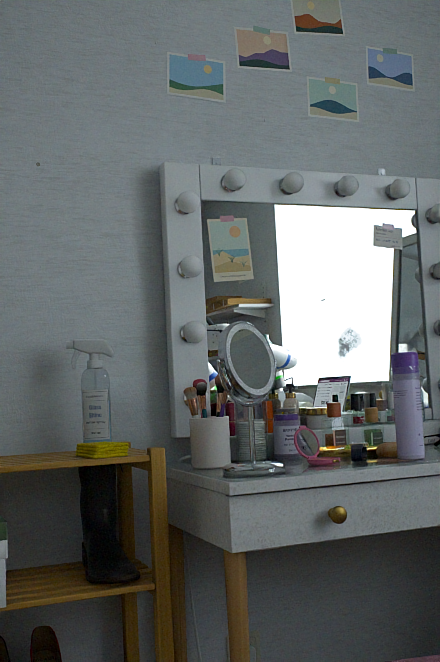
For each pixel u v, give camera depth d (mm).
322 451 1623
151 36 1826
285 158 1924
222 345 1391
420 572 1952
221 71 1882
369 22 2054
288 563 1825
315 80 1976
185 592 1730
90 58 1767
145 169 1789
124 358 1730
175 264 1735
